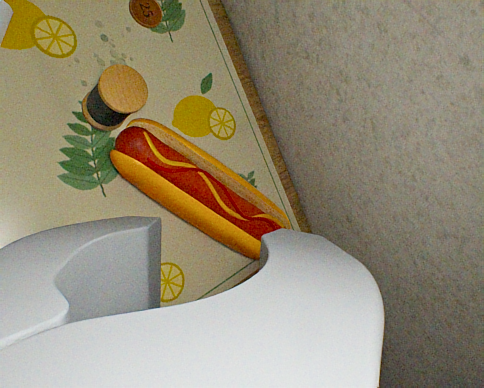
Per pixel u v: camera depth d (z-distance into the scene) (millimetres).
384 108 266
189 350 54
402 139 265
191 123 297
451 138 241
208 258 290
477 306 270
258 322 62
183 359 52
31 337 55
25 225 224
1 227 217
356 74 271
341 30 267
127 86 225
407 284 307
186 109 296
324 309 67
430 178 260
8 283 68
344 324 63
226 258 299
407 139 262
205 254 289
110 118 237
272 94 336
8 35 232
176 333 58
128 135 238
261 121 339
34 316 59
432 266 284
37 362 50
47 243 87
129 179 244
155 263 131
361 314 66
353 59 269
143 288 117
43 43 243
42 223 229
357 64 268
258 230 283
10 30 233
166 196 249
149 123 247
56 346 53
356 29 259
